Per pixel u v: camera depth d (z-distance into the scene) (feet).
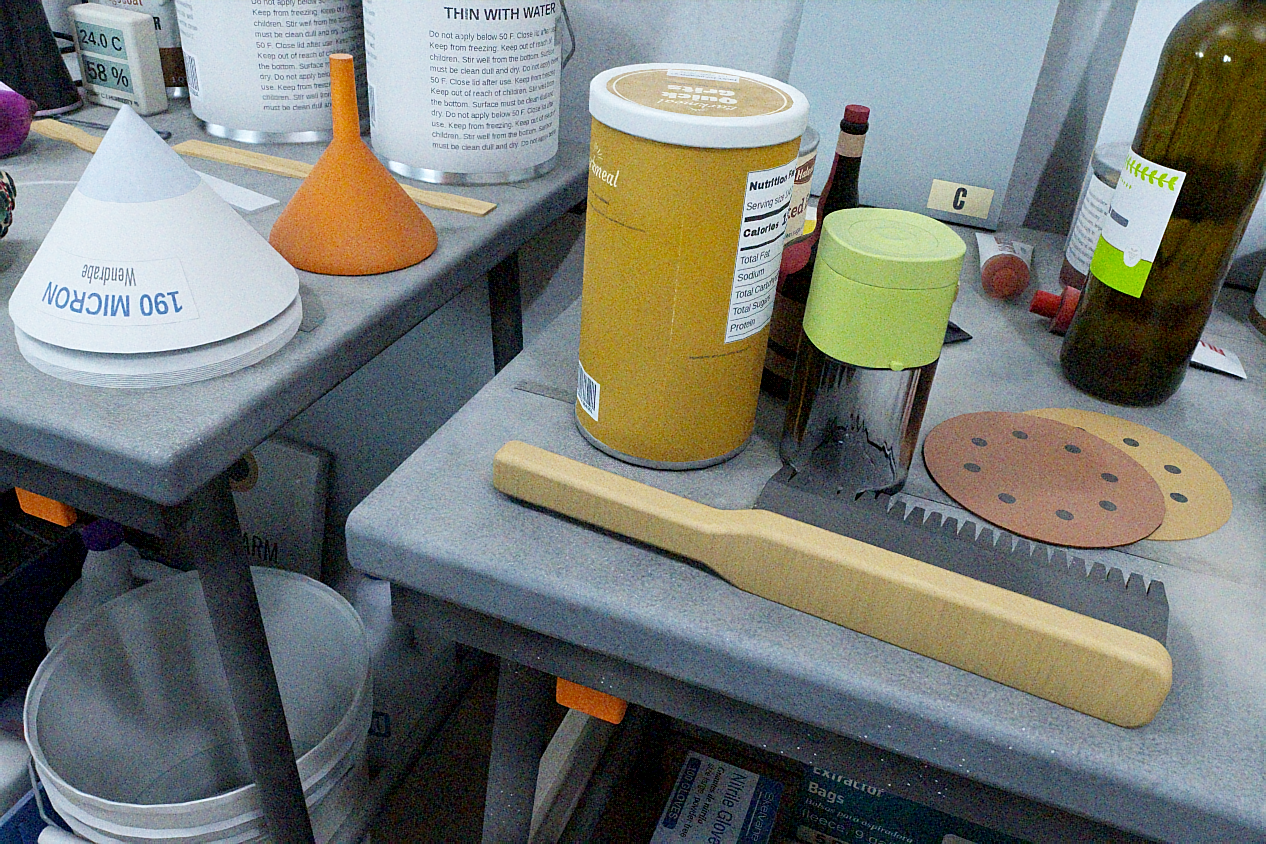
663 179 1.459
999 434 1.897
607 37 3.238
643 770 4.265
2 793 3.379
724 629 1.419
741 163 1.448
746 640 1.406
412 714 4.143
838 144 1.738
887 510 1.520
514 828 2.071
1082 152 2.896
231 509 2.167
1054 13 2.637
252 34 2.823
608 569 1.507
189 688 3.710
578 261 3.673
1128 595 1.385
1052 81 2.837
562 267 3.710
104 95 3.150
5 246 2.282
